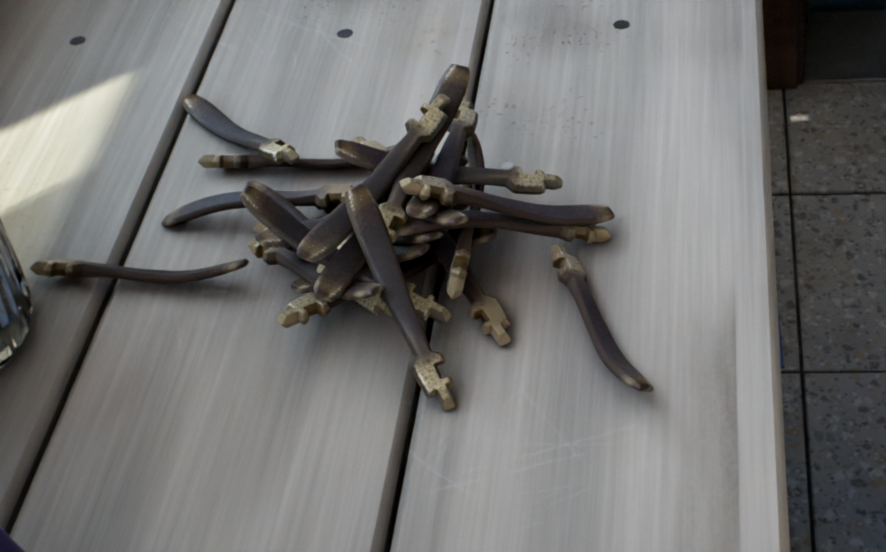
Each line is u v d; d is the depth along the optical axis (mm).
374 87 641
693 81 627
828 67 2130
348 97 637
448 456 484
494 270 549
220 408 508
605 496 467
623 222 563
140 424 505
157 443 498
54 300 554
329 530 466
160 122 633
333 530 466
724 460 474
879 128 2026
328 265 514
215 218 583
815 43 2176
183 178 604
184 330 538
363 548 460
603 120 611
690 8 668
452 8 683
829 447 1620
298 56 663
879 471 1591
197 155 614
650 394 498
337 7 691
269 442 495
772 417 486
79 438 502
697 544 451
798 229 1886
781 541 450
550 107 621
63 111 644
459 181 549
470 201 529
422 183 520
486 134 610
